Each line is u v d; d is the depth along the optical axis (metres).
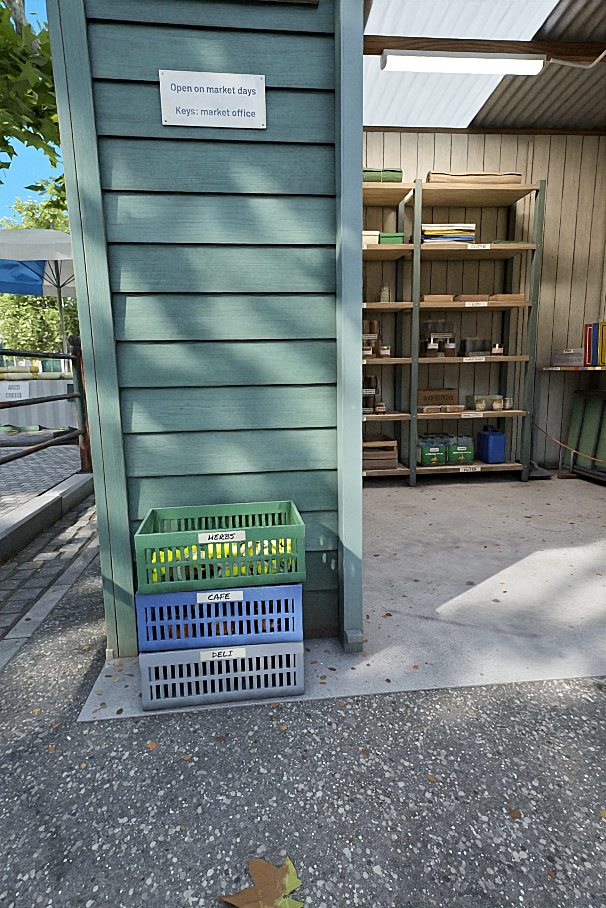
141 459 1.426
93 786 1.044
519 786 1.023
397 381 3.772
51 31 1.225
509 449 4.005
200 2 1.267
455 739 1.149
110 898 0.827
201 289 1.369
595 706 1.256
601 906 0.805
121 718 1.241
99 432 1.381
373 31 2.703
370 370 3.782
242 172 1.337
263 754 1.115
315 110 1.336
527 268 3.790
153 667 1.239
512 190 3.351
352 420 1.383
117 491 1.412
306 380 1.439
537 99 3.346
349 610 1.472
